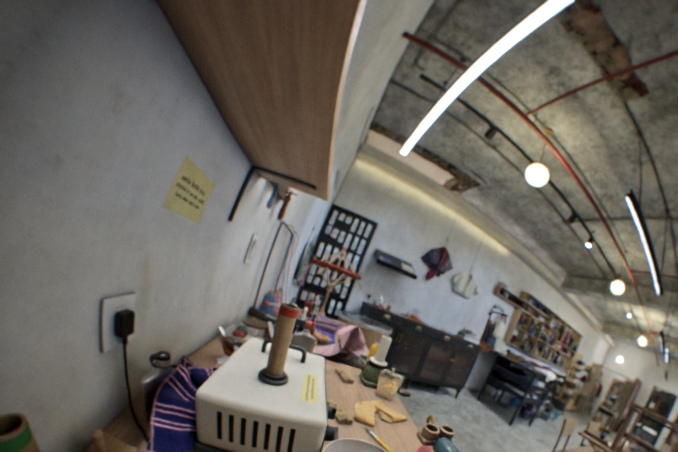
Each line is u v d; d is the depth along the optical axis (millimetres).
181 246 295
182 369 277
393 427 613
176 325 362
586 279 4128
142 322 233
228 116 201
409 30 634
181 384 272
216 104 160
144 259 197
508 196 2875
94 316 112
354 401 671
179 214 246
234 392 281
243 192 449
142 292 216
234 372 327
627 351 6915
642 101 528
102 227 88
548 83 884
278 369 362
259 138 289
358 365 998
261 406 287
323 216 2541
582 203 2168
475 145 2079
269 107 196
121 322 159
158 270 246
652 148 834
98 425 120
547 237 3490
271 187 635
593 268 3593
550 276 4476
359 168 2758
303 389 390
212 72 90
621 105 688
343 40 90
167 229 231
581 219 2487
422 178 2873
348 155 2006
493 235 3878
